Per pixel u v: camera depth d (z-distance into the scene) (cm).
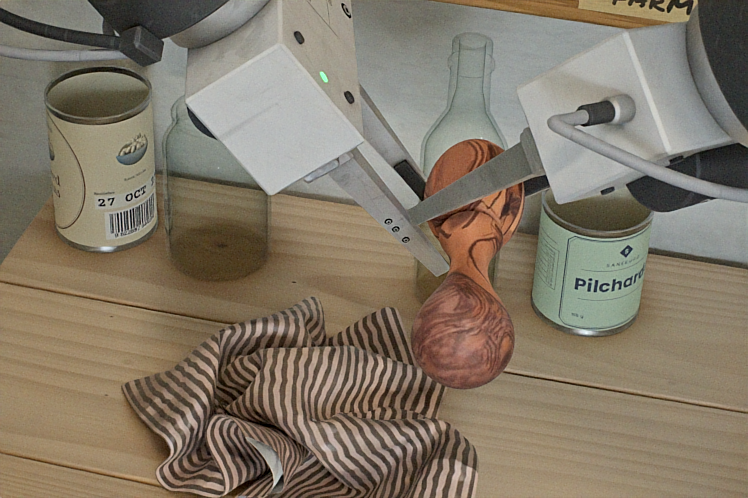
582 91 64.1
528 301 112.8
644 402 104.2
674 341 109.6
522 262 116.6
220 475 93.7
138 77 115.0
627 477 98.4
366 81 117.5
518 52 113.3
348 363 97.8
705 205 116.4
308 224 119.6
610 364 107.3
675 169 65.4
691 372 106.9
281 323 98.9
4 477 96.4
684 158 65.0
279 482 93.7
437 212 74.5
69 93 115.7
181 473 97.1
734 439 101.5
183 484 95.3
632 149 62.8
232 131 70.0
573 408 103.6
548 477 98.2
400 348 105.4
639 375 106.5
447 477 90.8
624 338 109.7
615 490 97.4
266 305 111.4
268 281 113.7
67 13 120.2
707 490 97.6
